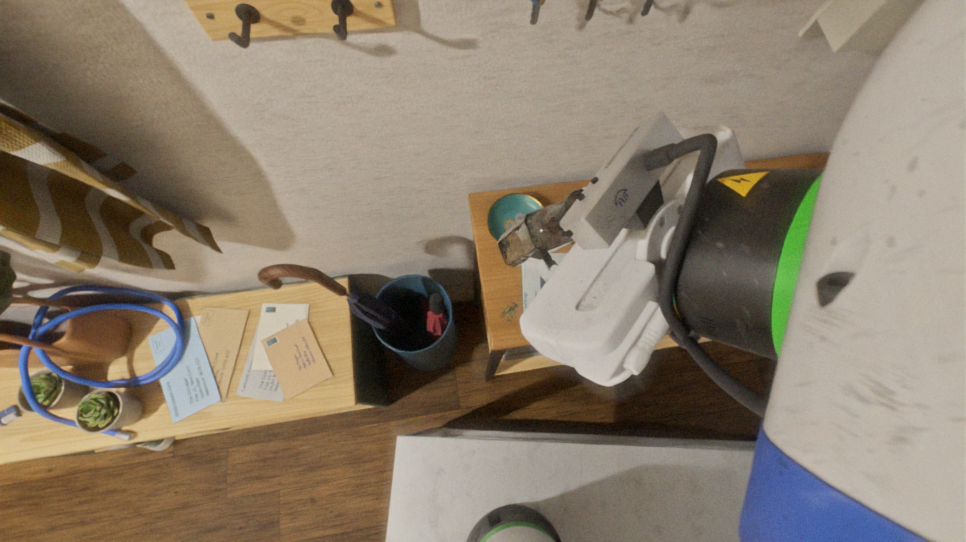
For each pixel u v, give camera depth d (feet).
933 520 0.174
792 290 0.602
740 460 2.349
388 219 2.993
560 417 4.835
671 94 2.200
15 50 1.432
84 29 1.403
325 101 1.866
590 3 1.485
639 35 1.800
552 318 0.920
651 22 1.746
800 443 0.244
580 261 0.986
